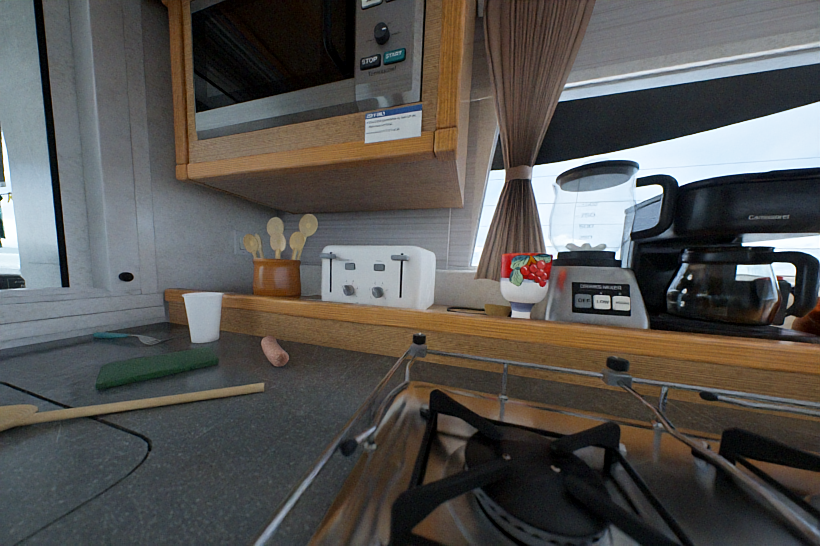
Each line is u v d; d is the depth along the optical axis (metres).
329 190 0.644
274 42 0.475
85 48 0.506
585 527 0.133
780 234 0.367
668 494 0.183
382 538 0.147
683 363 0.333
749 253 0.381
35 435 0.231
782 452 0.189
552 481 0.159
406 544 0.137
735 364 0.312
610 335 0.349
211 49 0.524
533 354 0.390
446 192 0.625
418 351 0.334
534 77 0.652
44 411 0.266
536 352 0.388
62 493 0.175
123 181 0.558
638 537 0.125
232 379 0.352
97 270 0.559
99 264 0.555
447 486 0.144
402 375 0.384
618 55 0.654
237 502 0.172
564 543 0.134
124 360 0.403
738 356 0.310
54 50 0.499
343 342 0.496
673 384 0.257
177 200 0.673
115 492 0.177
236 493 0.179
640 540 0.124
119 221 0.556
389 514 0.161
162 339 0.515
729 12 0.585
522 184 0.655
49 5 0.490
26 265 0.832
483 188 0.783
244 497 0.176
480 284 0.773
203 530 0.154
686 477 0.199
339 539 0.145
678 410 0.312
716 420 0.293
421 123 0.399
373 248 0.575
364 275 0.583
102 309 0.542
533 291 0.423
